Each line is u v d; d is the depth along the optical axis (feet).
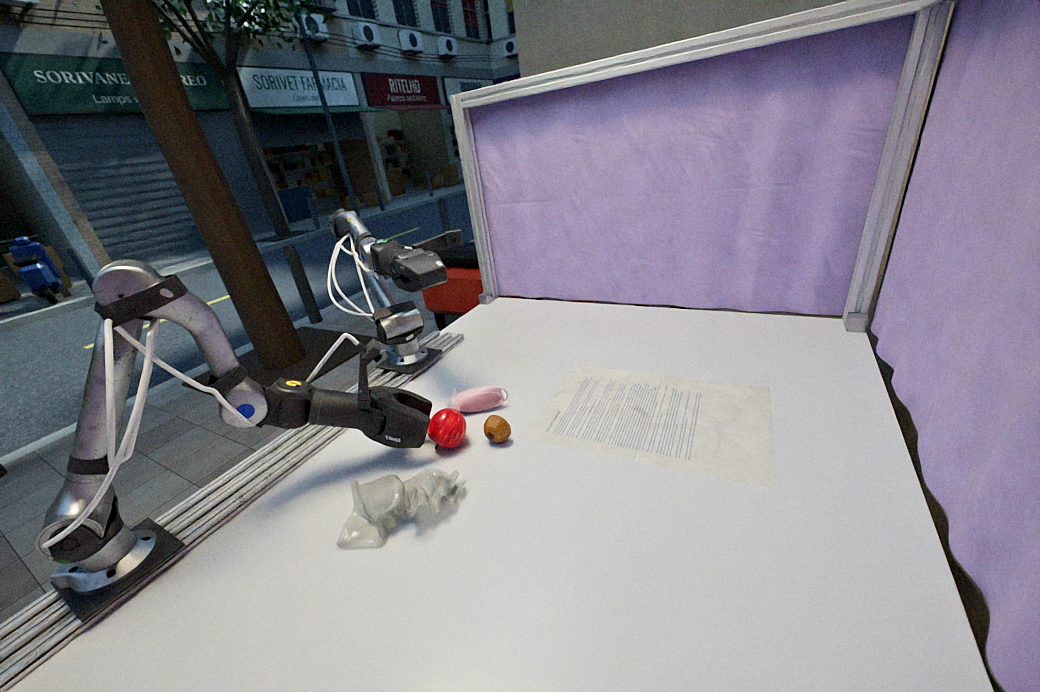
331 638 1.726
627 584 1.753
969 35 2.250
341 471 2.660
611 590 1.740
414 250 2.869
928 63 2.563
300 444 2.933
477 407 2.994
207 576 2.087
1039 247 1.416
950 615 1.490
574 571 1.838
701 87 3.292
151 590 2.060
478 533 2.089
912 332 2.432
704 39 3.027
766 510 1.975
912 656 1.400
